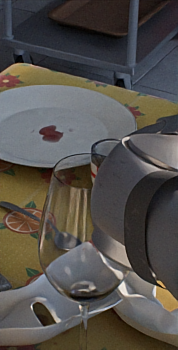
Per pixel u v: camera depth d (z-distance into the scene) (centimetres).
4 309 103.7
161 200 55.2
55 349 100.1
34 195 123.4
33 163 126.5
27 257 112.8
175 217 53.8
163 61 333.9
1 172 127.7
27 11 365.7
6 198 122.7
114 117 137.9
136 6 285.7
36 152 130.9
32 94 142.3
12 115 139.1
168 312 100.6
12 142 132.9
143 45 307.4
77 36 311.5
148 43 308.7
